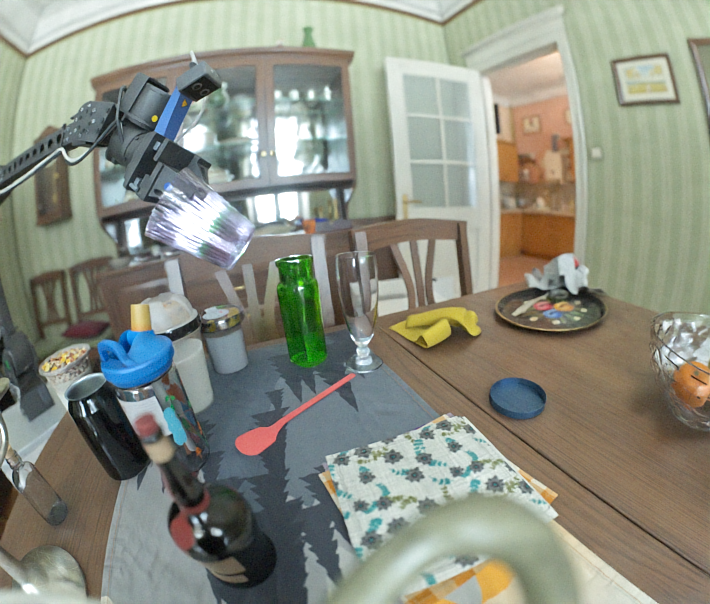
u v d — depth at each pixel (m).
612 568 0.096
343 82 1.584
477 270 2.370
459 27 1.850
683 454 0.155
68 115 1.068
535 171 4.792
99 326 1.316
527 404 0.318
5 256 0.960
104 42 0.984
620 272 1.314
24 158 0.211
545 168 4.365
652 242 1.077
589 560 0.113
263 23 1.483
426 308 0.687
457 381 0.393
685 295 0.918
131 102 0.225
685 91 0.579
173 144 0.237
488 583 0.127
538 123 4.347
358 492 0.227
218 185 1.479
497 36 1.522
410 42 1.959
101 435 0.186
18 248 1.106
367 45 1.841
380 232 0.801
